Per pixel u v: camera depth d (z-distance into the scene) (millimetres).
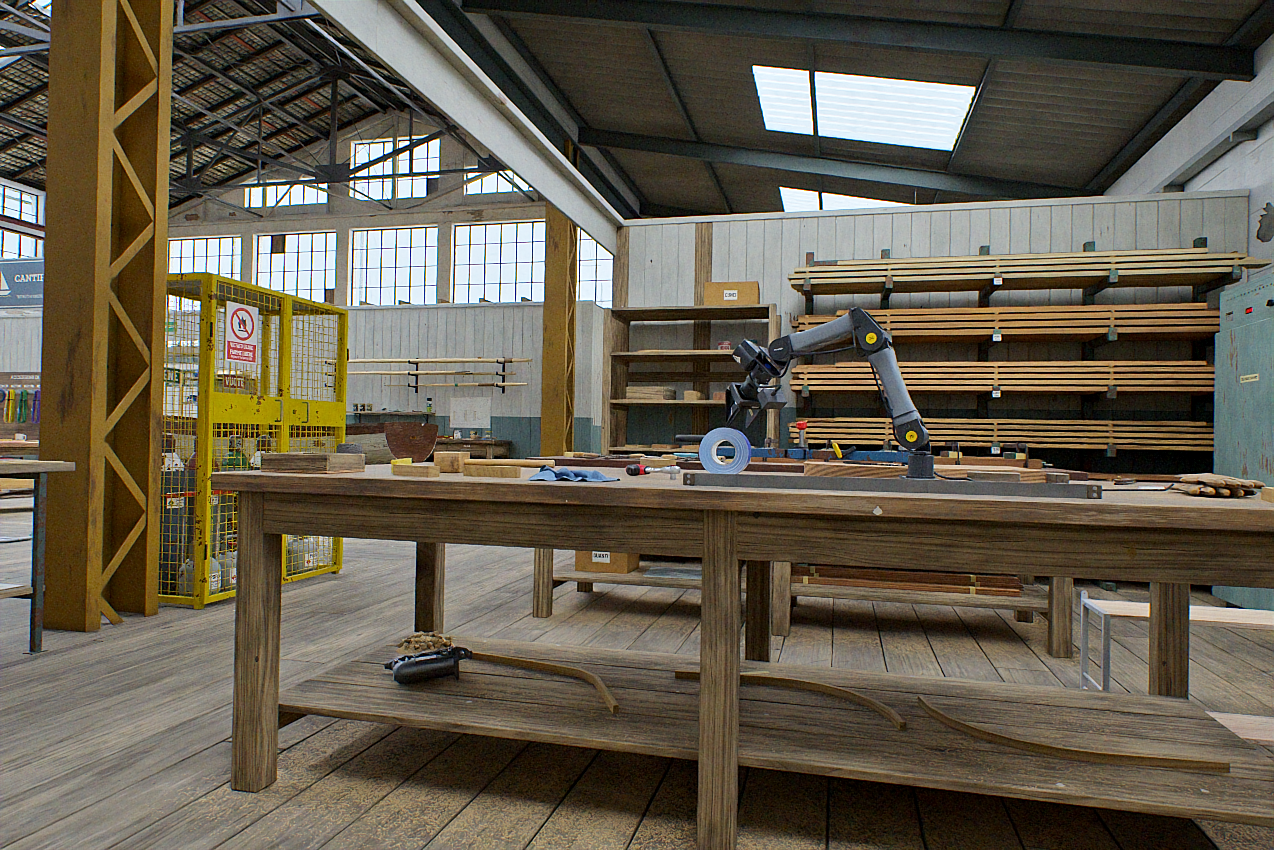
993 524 1638
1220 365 4693
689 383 6536
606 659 2635
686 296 6553
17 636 3553
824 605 4566
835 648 3614
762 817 1976
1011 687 2413
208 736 2431
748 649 2667
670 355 6016
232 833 1848
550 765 2266
